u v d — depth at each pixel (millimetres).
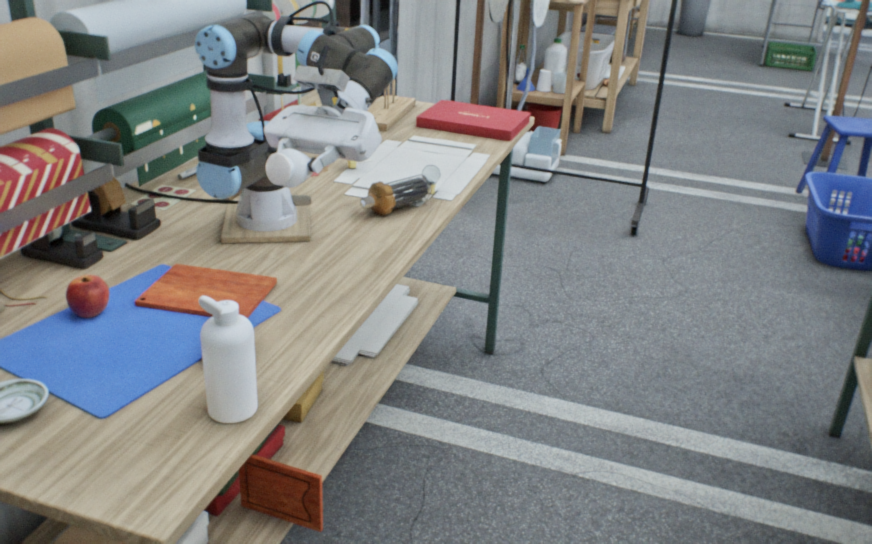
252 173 1612
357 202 1930
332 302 1500
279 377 1281
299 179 1276
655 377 2872
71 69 1437
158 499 1033
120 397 1211
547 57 5050
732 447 2543
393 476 2359
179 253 1651
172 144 1752
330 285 1558
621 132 5460
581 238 3901
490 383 2796
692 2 8473
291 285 1551
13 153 1422
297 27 1542
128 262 1606
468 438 2526
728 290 3487
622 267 3641
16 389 1203
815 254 3807
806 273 3667
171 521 1000
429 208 1916
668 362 2962
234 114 1541
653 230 4023
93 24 1522
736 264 3719
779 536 2213
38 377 1247
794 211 4328
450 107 2571
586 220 4099
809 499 2348
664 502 2311
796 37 8671
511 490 2328
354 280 1580
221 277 1537
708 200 4417
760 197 4491
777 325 3237
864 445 2581
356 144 1266
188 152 1866
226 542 1793
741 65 7475
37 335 1352
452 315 3198
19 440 1122
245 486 1860
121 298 1472
